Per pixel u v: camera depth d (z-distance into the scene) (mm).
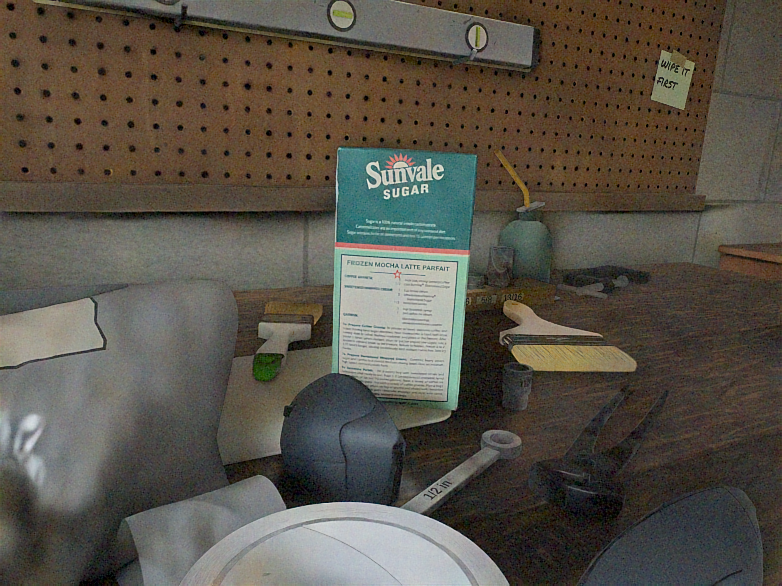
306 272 800
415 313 402
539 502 324
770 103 1197
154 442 265
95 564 248
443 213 388
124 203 651
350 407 296
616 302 792
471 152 863
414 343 406
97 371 247
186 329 281
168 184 671
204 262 732
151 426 262
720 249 1150
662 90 1019
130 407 252
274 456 355
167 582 215
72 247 660
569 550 282
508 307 684
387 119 789
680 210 1100
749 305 815
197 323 286
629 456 349
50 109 608
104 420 243
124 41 626
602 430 412
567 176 962
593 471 330
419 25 752
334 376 331
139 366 259
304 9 680
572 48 908
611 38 941
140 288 279
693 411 452
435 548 201
